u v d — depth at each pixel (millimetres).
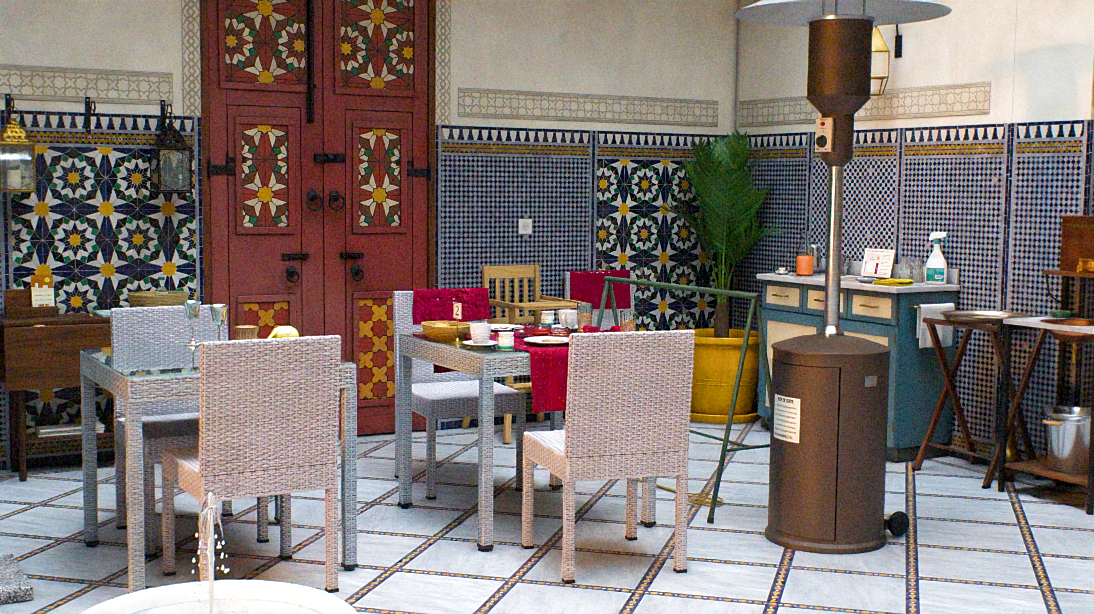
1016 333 6497
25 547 5013
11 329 5984
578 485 6147
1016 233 6474
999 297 6580
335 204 7078
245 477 4304
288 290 6989
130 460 4323
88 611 2265
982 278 6669
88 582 4584
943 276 6769
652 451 4684
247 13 6752
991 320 6195
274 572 4724
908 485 6219
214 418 4216
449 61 7328
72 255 6421
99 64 6410
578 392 4550
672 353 4679
